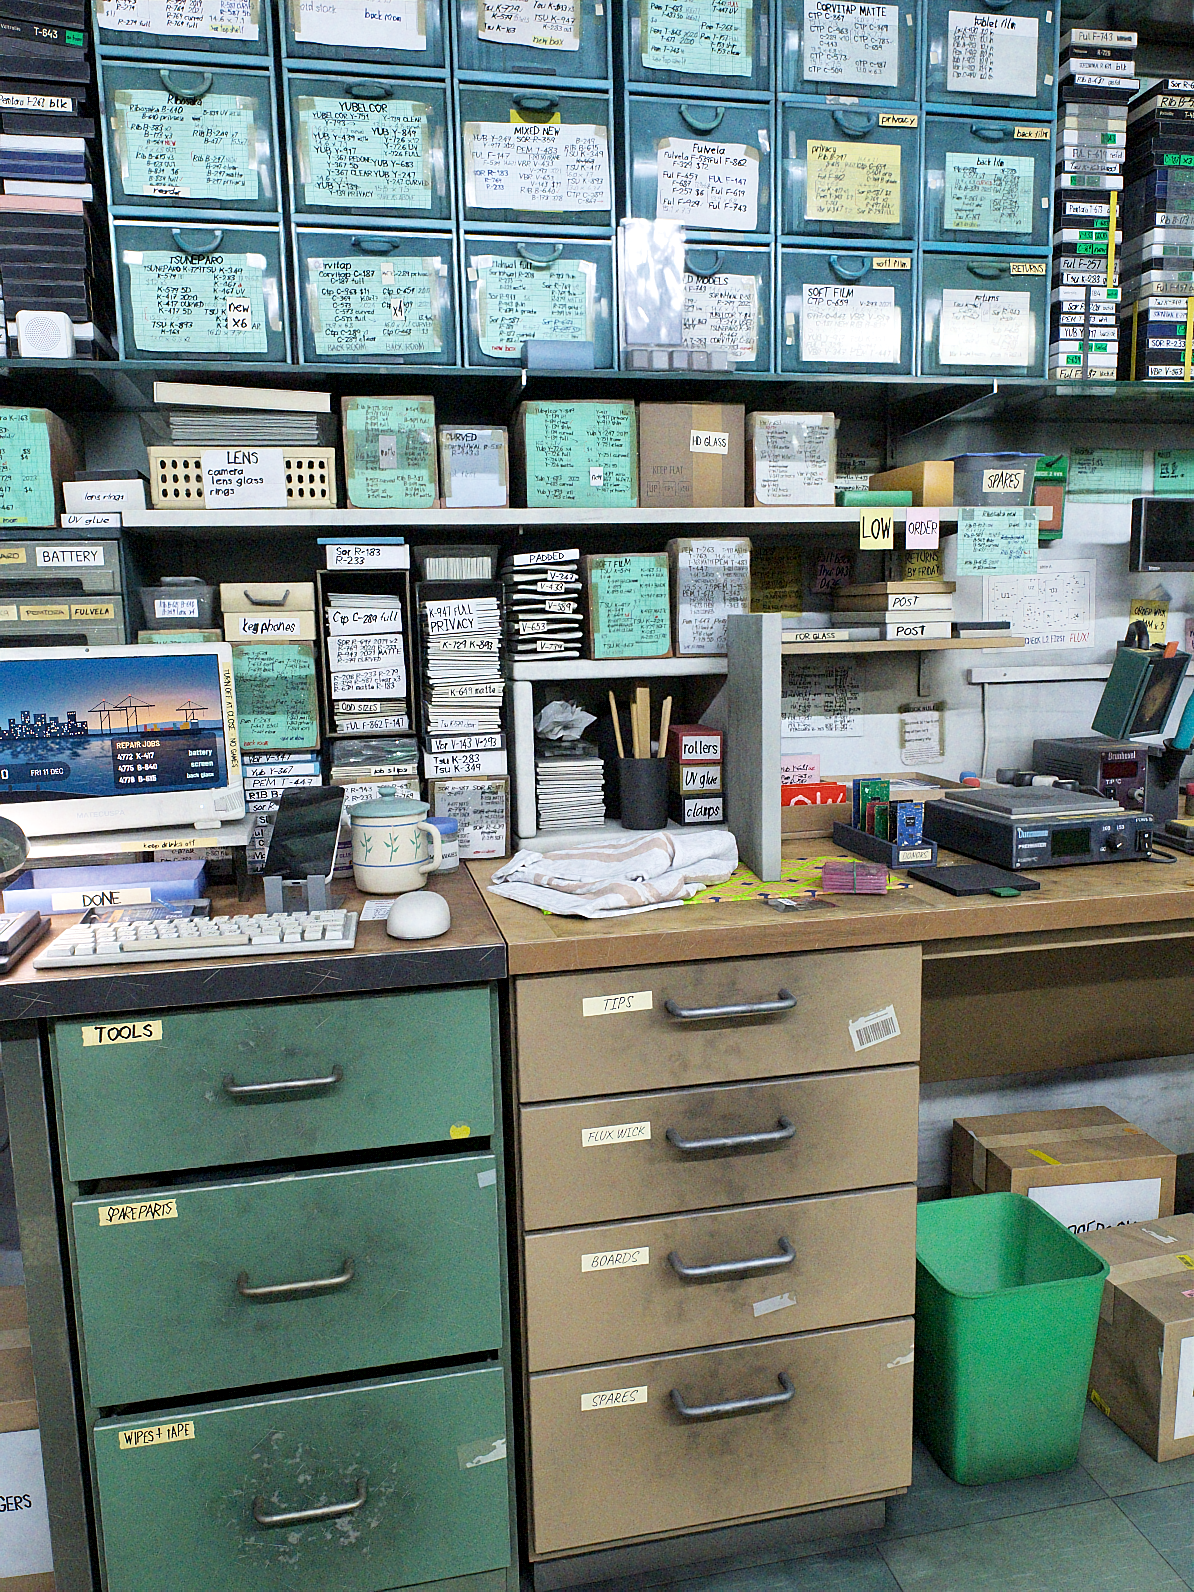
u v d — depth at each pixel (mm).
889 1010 1238
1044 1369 1437
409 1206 1168
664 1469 1261
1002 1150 1823
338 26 1348
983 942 1277
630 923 1190
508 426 1576
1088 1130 1885
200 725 1334
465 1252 1187
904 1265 1286
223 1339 1148
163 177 1337
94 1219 1106
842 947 1220
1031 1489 1449
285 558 1663
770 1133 1189
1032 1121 1924
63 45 1314
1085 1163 1779
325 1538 1200
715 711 1629
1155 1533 1376
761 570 1806
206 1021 1101
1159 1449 1485
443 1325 1193
